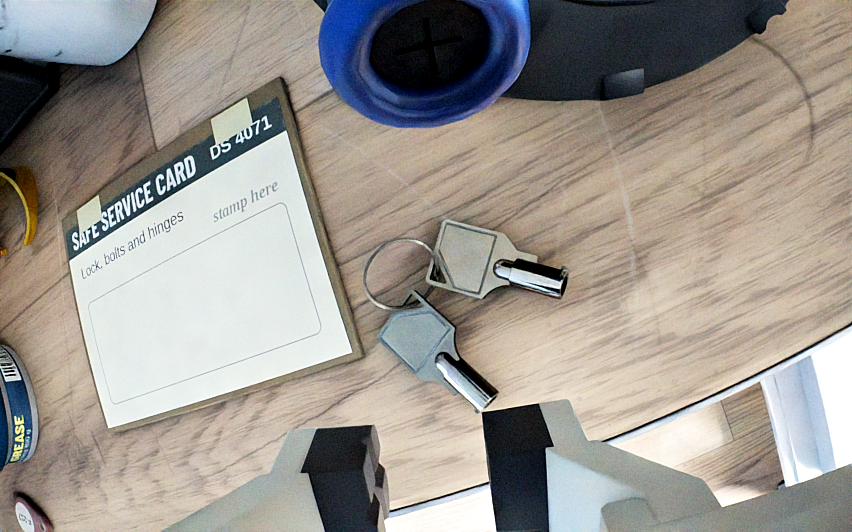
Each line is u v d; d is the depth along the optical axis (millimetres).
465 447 200
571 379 189
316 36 225
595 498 71
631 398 182
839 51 159
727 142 174
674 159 180
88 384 264
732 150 174
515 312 196
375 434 96
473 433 199
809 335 163
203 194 235
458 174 204
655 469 67
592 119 189
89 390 264
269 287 223
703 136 177
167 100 250
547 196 194
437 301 205
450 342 196
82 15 212
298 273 219
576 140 191
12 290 293
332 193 219
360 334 214
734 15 140
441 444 203
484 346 199
